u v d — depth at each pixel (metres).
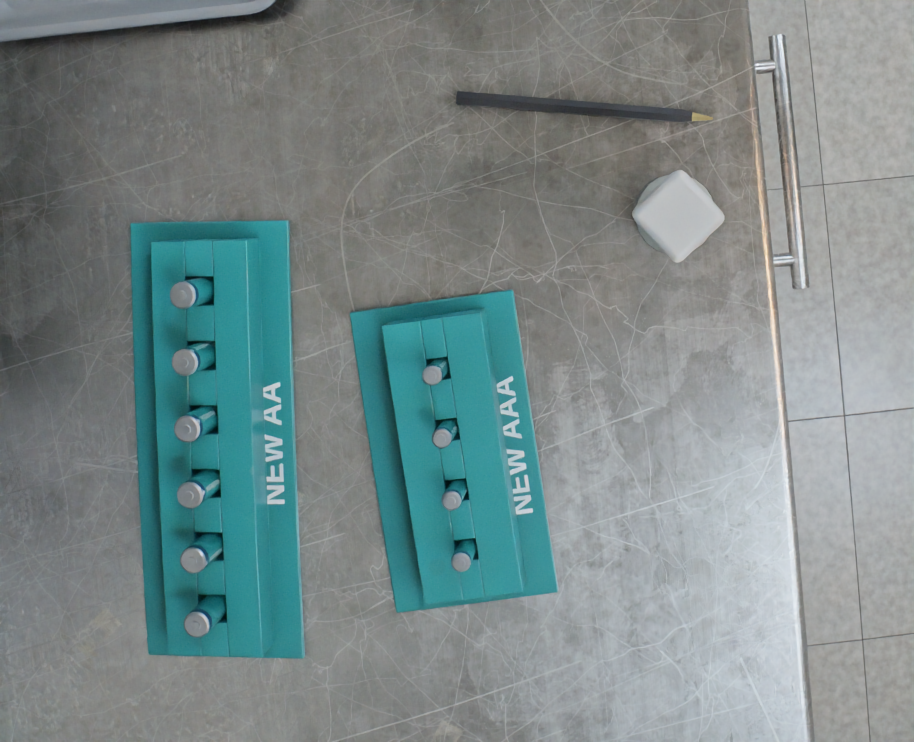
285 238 0.689
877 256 1.591
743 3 0.699
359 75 0.696
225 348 0.663
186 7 0.678
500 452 0.663
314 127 0.695
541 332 0.691
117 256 0.692
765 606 0.686
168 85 0.696
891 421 1.584
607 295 0.692
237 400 0.662
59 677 0.684
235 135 0.695
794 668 0.685
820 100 1.598
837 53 1.600
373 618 0.685
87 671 0.684
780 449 0.689
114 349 0.691
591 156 0.695
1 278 0.692
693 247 0.568
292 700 0.684
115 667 0.684
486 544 0.661
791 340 1.587
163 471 0.660
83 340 0.691
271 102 0.696
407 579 0.682
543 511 0.684
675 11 0.698
